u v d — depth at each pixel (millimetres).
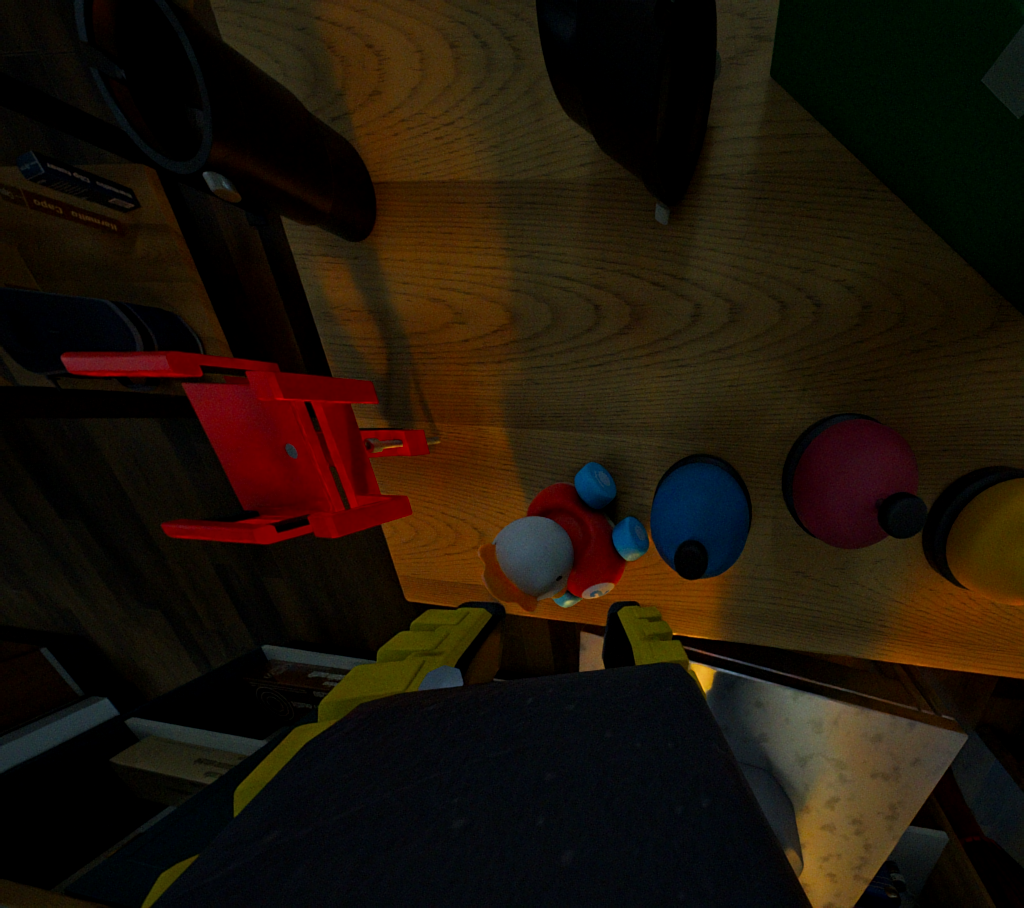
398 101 157
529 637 1392
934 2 90
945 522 180
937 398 173
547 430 205
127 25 117
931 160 123
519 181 162
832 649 235
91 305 764
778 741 298
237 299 1043
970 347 163
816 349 172
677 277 168
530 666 1451
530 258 174
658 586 235
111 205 766
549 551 152
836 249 156
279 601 1507
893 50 104
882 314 163
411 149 163
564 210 164
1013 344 161
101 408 717
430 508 236
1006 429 174
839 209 151
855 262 157
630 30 100
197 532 136
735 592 229
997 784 1352
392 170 167
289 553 1395
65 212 737
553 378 194
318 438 152
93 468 1366
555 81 121
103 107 903
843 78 120
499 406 204
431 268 181
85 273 858
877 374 172
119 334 778
